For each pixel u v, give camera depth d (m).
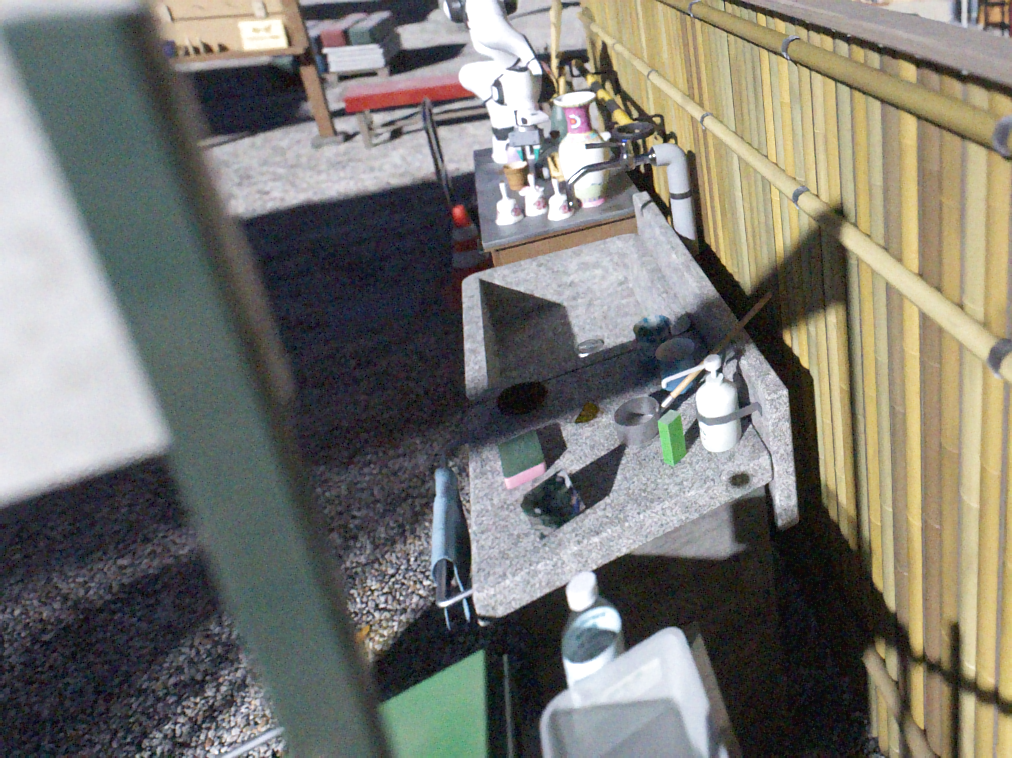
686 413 1.368
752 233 1.558
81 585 1.893
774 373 1.292
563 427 1.334
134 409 0.284
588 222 2.095
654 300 1.843
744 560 1.318
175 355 0.268
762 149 1.401
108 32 0.238
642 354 1.487
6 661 1.718
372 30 7.254
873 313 1.093
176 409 0.272
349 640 0.334
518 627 1.738
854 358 1.190
